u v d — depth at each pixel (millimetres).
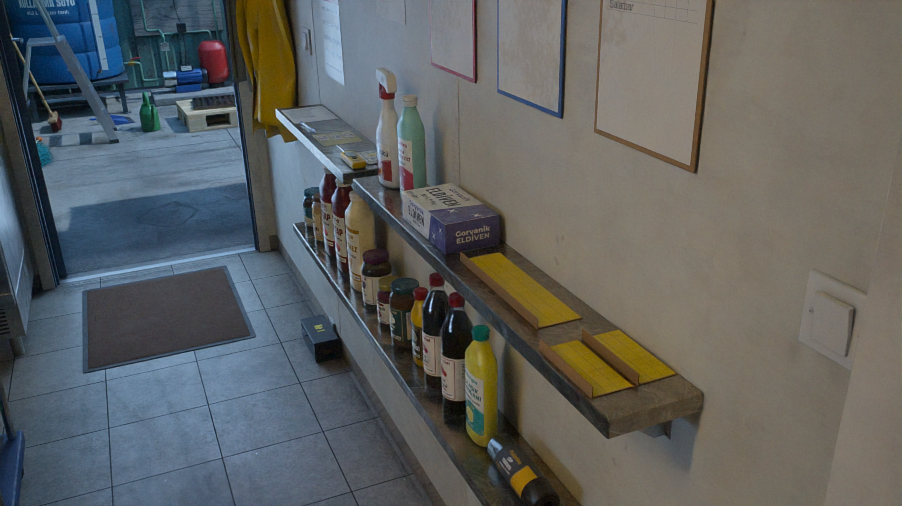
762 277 909
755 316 931
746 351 956
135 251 4131
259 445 2593
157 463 2519
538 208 1384
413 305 1849
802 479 907
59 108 7326
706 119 949
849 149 769
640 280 1136
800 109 816
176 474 2467
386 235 2268
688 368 1068
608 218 1184
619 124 1104
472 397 1564
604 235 1203
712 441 1048
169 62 7880
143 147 6010
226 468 2489
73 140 6247
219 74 7597
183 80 7481
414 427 2352
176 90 7511
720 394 1016
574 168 1249
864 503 605
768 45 840
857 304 782
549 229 1361
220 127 6479
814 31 783
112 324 3380
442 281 1702
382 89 1792
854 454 605
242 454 2552
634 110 1066
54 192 5060
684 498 1131
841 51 758
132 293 3656
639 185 1097
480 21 1465
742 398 978
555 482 1489
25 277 3367
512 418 1656
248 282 3751
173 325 3360
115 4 7509
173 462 2522
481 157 1568
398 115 1986
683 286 1047
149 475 2466
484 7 1439
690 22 935
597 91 1140
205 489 2400
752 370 952
